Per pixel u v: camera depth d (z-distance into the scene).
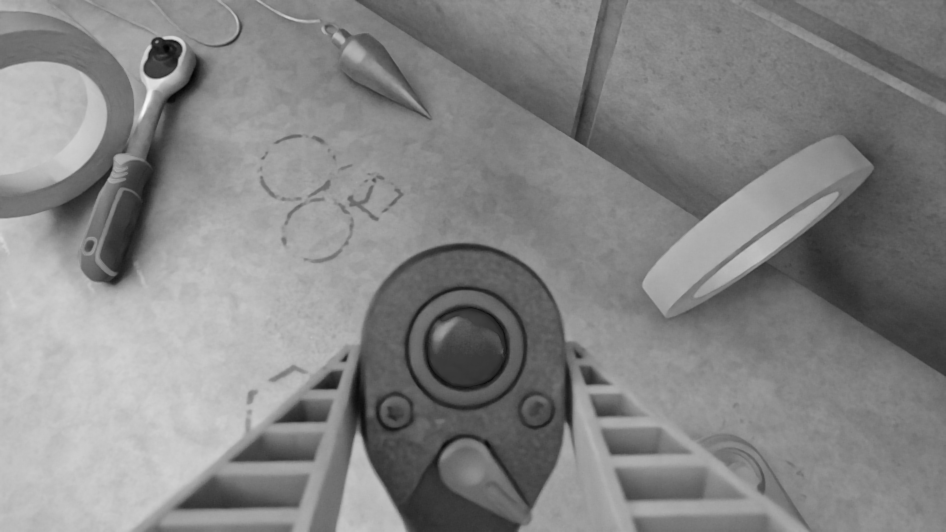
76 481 0.310
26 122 0.392
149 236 0.361
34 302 0.346
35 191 0.346
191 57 0.397
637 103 0.366
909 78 0.253
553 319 0.129
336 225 0.362
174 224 0.364
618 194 0.368
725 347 0.332
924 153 0.270
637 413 0.124
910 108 0.259
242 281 0.350
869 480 0.306
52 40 0.303
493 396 0.128
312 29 0.418
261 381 0.328
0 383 0.329
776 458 0.310
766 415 0.318
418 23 0.453
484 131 0.385
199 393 0.326
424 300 0.128
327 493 0.106
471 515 0.130
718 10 0.284
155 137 0.387
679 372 0.327
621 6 0.323
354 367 0.137
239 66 0.407
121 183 0.352
